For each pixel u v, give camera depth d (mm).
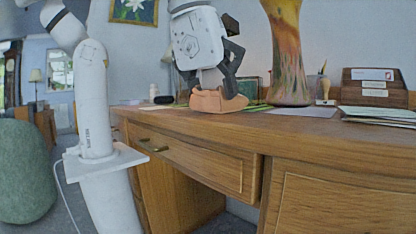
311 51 606
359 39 441
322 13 531
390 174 79
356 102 371
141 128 478
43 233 538
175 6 245
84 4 2167
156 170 695
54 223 672
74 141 2741
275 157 186
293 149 152
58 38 298
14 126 519
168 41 1372
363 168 100
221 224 918
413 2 183
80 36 343
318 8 538
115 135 794
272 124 197
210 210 946
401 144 74
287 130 162
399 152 74
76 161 352
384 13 322
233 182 235
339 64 526
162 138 381
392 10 287
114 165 352
